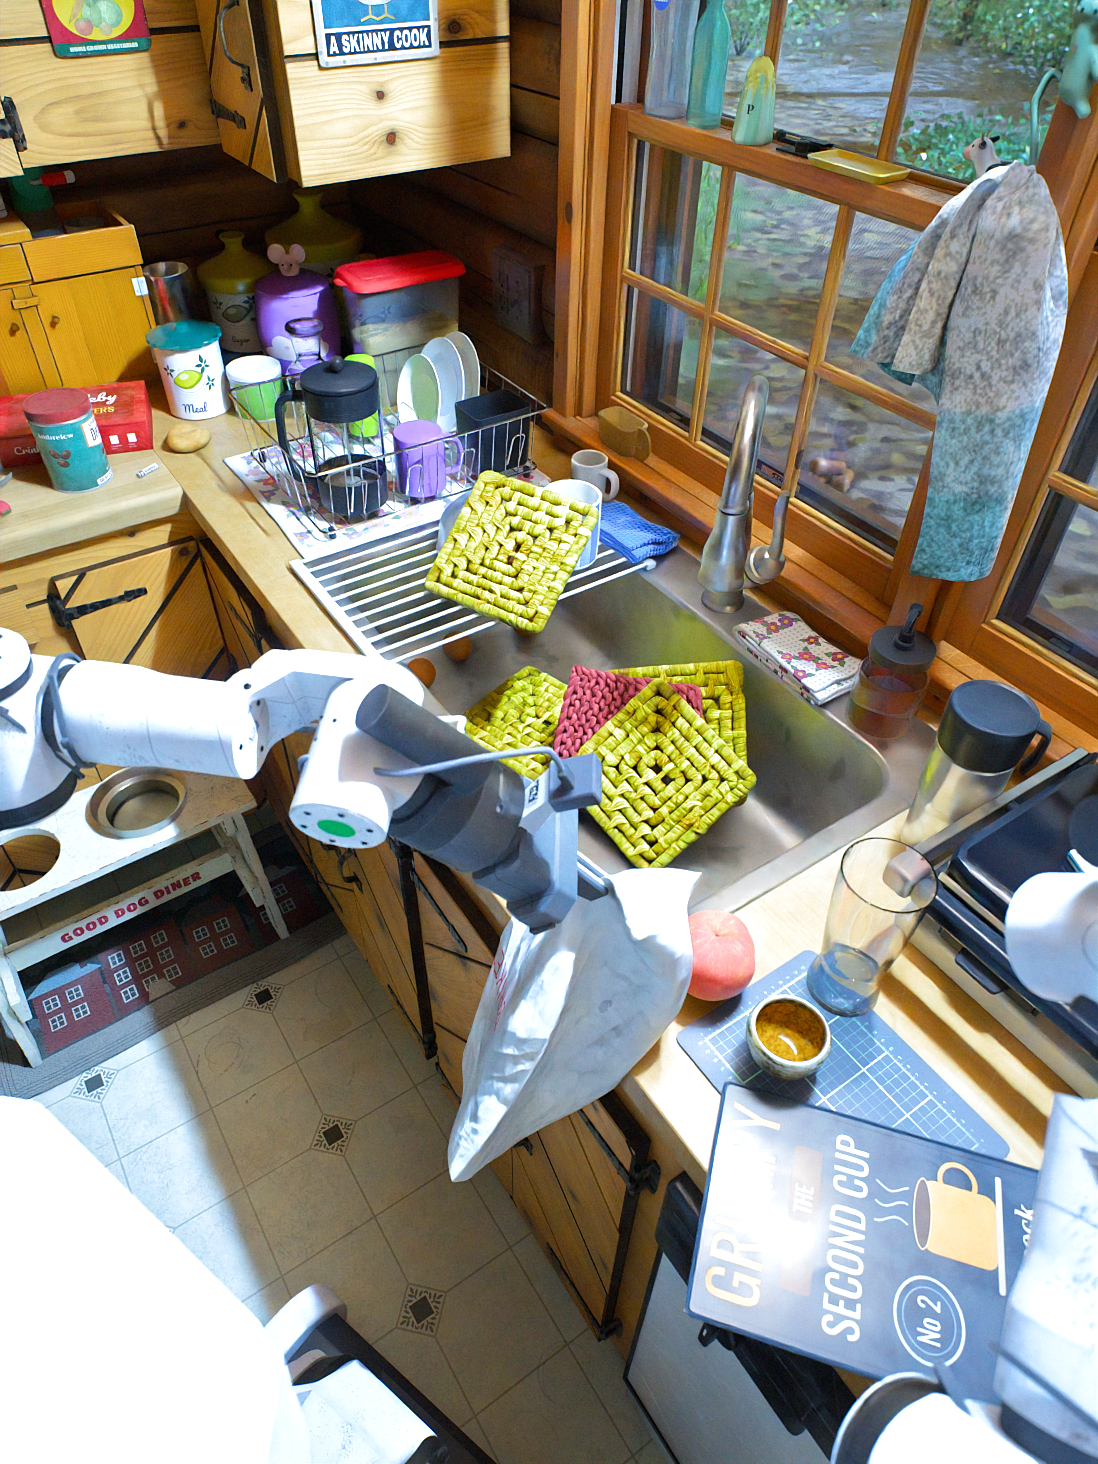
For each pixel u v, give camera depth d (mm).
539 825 707
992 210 843
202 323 1754
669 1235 873
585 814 1348
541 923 731
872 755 1161
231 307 1884
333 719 635
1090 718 1086
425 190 1857
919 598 1160
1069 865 873
